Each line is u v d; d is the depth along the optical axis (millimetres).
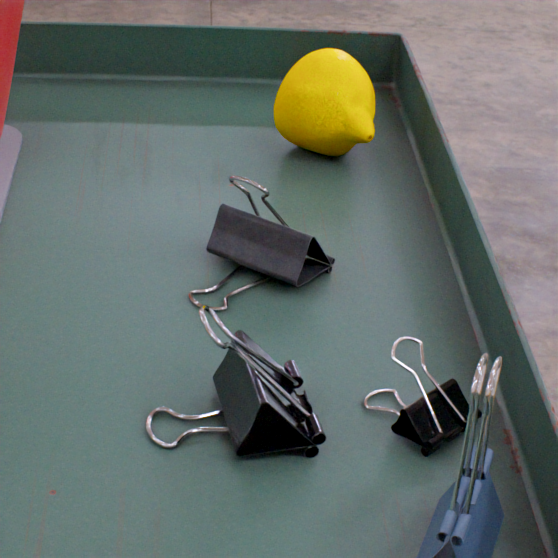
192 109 807
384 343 590
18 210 682
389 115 815
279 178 729
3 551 459
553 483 478
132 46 836
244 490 497
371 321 605
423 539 471
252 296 619
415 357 581
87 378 554
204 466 508
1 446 511
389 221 692
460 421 532
